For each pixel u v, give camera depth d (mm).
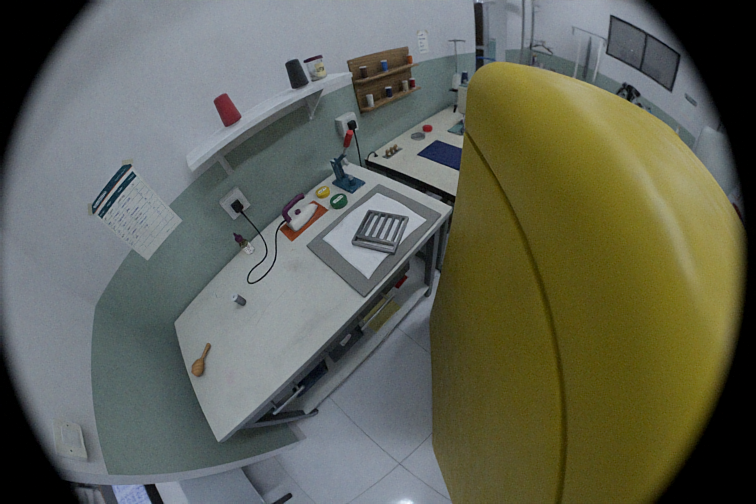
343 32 573
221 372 543
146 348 540
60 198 177
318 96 619
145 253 509
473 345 382
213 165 580
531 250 182
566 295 126
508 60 1608
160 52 236
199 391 511
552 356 136
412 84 930
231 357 569
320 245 725
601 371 75
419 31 765
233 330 621
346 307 599
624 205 70
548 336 147
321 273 677
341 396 1139
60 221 196
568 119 111
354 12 527
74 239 258
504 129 194
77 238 268
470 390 373
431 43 867
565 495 51
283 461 924
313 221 808
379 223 725
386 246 668
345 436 996
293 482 835
